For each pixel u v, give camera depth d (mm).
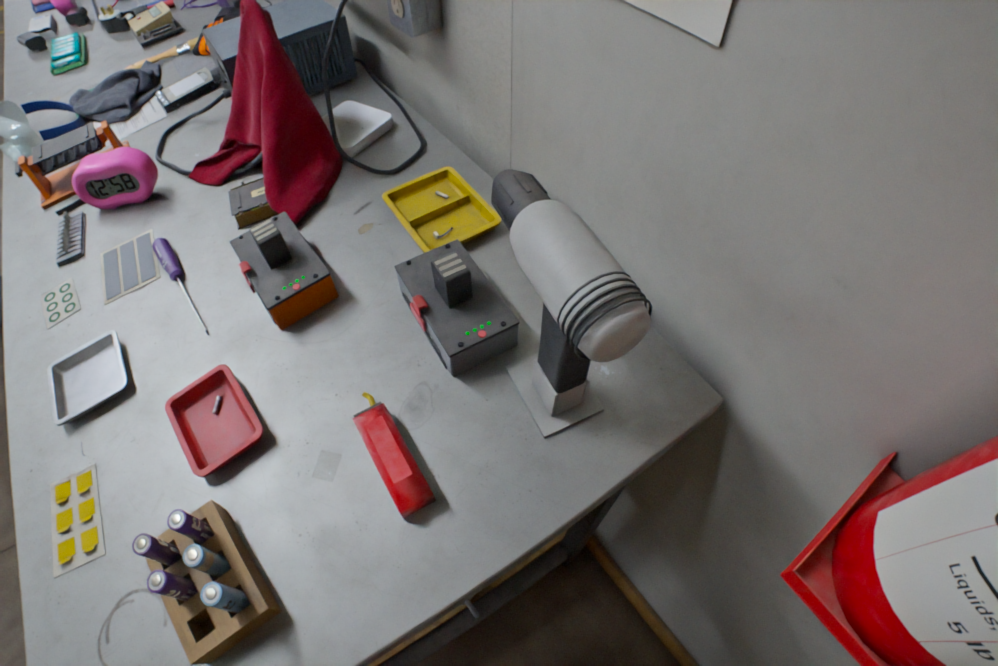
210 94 890
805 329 401
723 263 450
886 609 275
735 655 833
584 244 349
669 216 481
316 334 565
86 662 371
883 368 349
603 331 323
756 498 572
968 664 237
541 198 391
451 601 409
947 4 217
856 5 249
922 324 306
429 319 518
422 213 666
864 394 375
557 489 463
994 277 255
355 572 423
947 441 325
